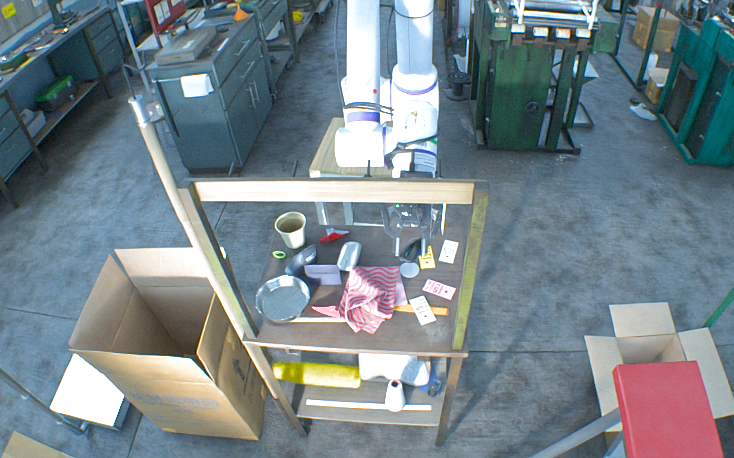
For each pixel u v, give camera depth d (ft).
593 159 9.497
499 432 5.606
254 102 9.784
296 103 11.920
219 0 10.783
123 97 13.496
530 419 5.683
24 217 9.544
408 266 4.318
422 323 3.883
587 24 7.125
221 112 8.693
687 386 1.857
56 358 6.724
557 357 6.297
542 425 5.601
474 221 2.602
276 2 10.713
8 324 7.258
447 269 4.285
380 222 8.522
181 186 2.645
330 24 16.138
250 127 10.012
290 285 4.225
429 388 5.163
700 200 8.374
